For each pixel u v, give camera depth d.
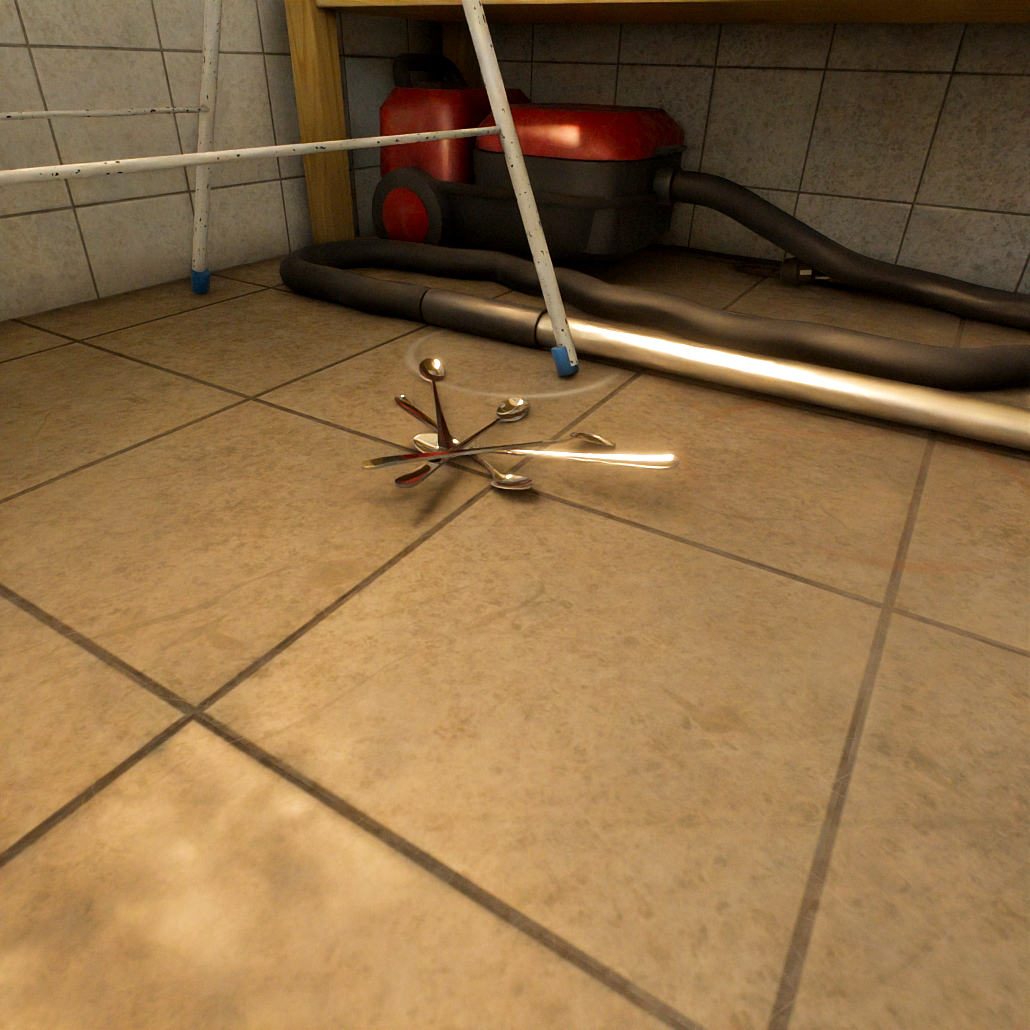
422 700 0.324
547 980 0.226
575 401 0.617
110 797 0.278
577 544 0.433
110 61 0.778
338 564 0.410
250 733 0.306
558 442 0.525
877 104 0.933
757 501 0.481
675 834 0.271
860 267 0.865
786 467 0.524
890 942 0.239
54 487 0.475
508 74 1.170
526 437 0.555
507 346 0.733
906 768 0.299
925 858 0.265
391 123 0.960
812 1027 0.217
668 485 0.497
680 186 0.904
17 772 0.287
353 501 0.469
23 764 0.290
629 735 0.310
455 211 0.966
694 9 0.757
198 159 0.373
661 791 0.286
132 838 0.264
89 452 0.517
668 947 0.236
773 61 0.972
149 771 0.289
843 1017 0.219
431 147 0.944
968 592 0.402
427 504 0.468
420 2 0.813
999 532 0.456
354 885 0.251
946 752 0.306
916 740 0.312
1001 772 0.298
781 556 0.427
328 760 0.295
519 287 0.895
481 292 0.903
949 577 0.414
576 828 0.272
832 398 0.587
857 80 0.933
